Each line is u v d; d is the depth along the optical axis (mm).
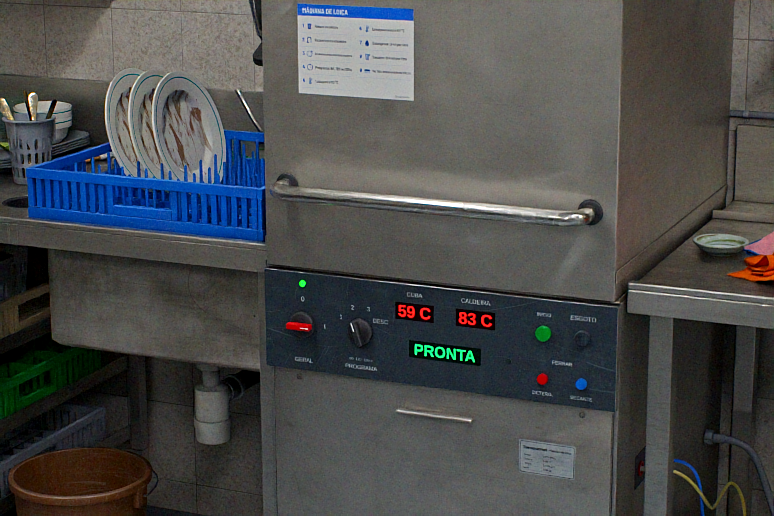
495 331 3013
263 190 3219
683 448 3412
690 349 3387
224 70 3997
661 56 3030
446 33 2925
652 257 3101
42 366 3882
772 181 3532
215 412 3611
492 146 2938
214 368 3595
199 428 3624
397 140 3004
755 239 3260
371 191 3045
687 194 3280
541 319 2974
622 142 2868
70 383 3982
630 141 2909
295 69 3051
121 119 3544
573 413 3003
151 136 3536
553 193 2913
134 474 3798
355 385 3161
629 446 3058
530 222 2866
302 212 3108
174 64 4045
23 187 3722
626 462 3050
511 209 2874
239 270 3306
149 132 3532
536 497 3067
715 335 3564
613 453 2994
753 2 3491
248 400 4169
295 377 3207
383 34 2970
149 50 4063
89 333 3475
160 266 3374
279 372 3218
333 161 3062
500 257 2977
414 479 3155
